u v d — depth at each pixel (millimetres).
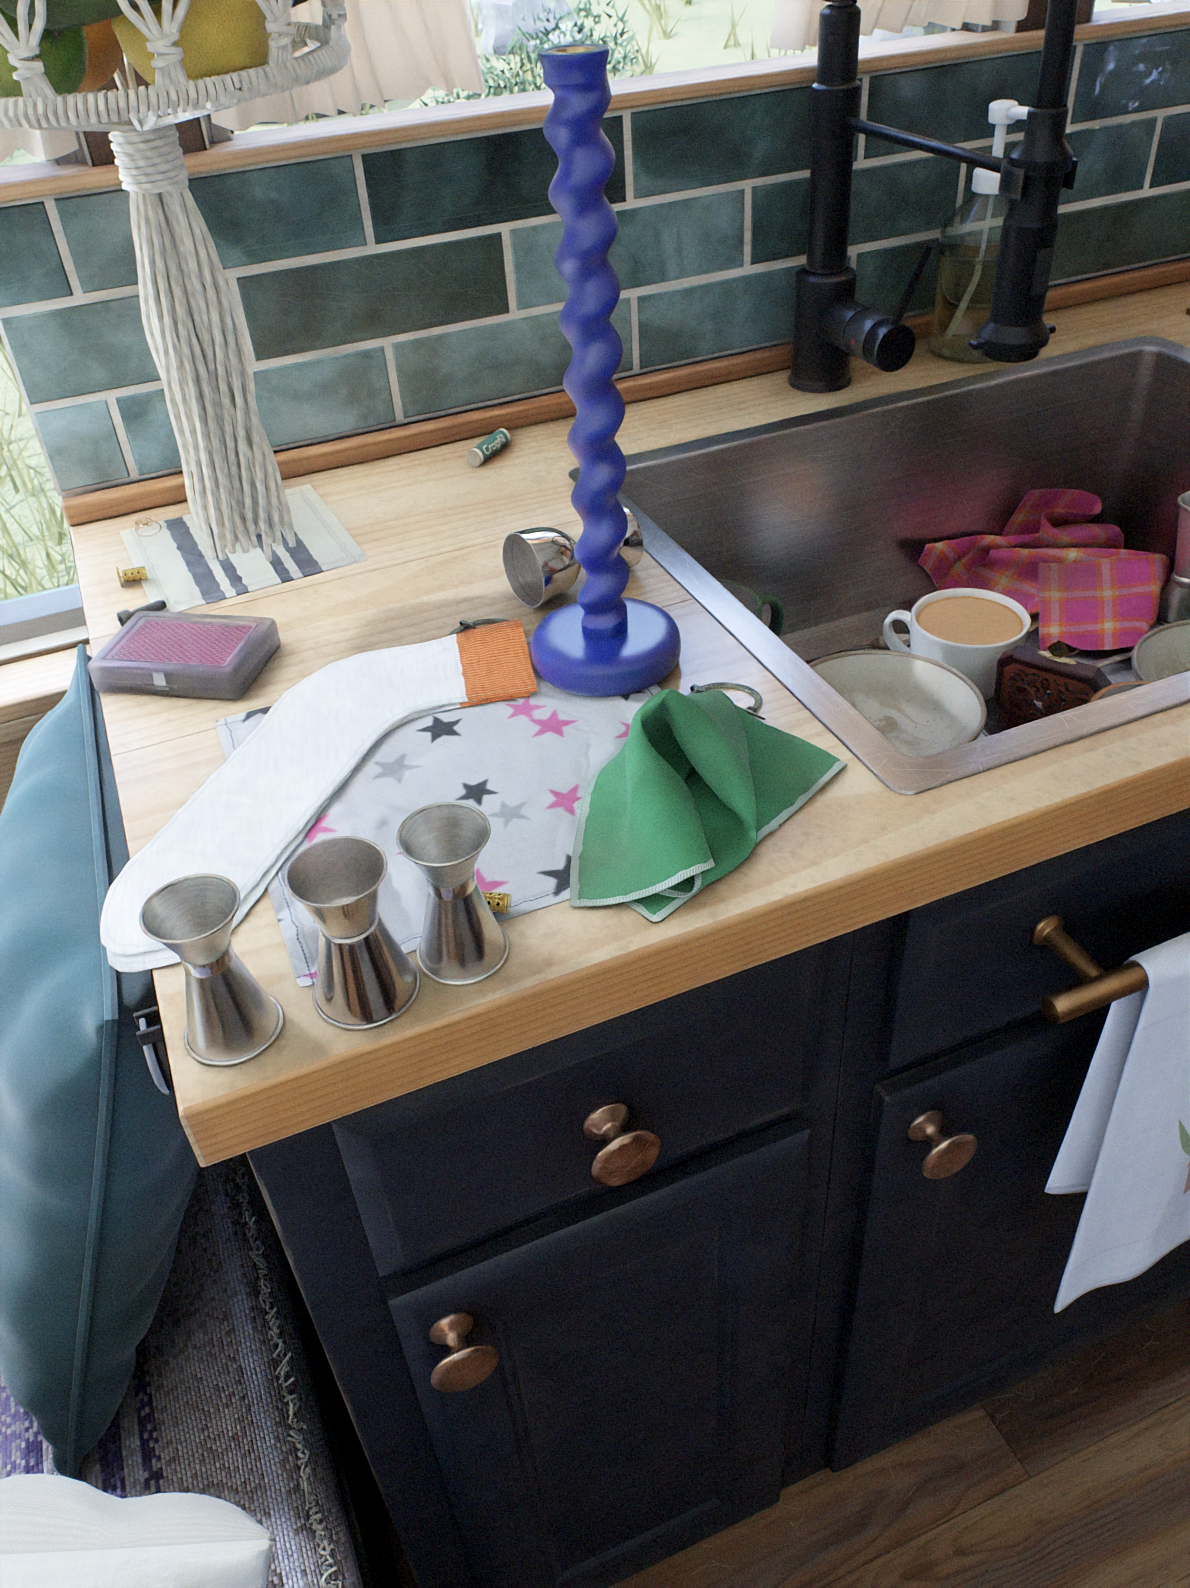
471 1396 776
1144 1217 864
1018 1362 1138
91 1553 556
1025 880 698
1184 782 662
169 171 626
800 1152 767
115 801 834
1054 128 765
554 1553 986
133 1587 545
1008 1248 996
